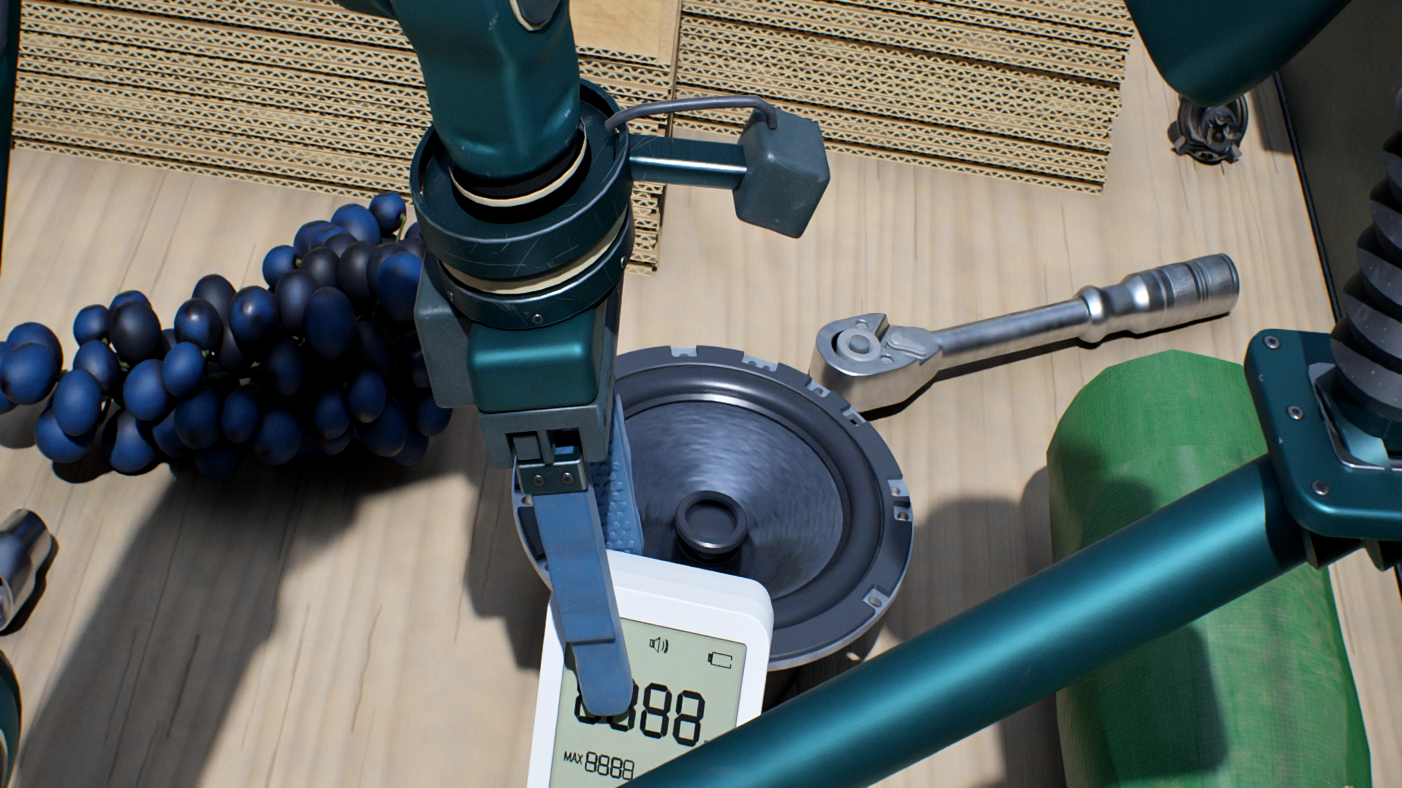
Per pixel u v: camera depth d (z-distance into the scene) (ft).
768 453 3.111
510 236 2.133
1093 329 3.661
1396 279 1.710
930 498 3.399
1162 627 1.852
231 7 3.570
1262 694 2.635
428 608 3.099
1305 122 4.200
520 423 2.244
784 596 2.890
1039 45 3.896
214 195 3.707
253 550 3.132
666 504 3.059
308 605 3.072
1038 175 4.043
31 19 3.598
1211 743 2.592
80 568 3.061
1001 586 3.280
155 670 2.948
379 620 3.070
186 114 3.683
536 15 2.049
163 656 2.967
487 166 2.138
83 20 3.595
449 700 2.983
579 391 2.213
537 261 2.149
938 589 3.259
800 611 2.851
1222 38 1.620
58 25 3.597
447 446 3.341
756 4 3.887
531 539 2.887
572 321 2.211
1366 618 3.330
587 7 3.556
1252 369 1.862
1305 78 4.228
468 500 3.264
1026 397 3.603
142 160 3.734
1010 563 3.318
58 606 3.004
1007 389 3.611
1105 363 3.694
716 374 3.161
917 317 3.716
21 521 2.994
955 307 3.749
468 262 2.160
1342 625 3.313
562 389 2.213
